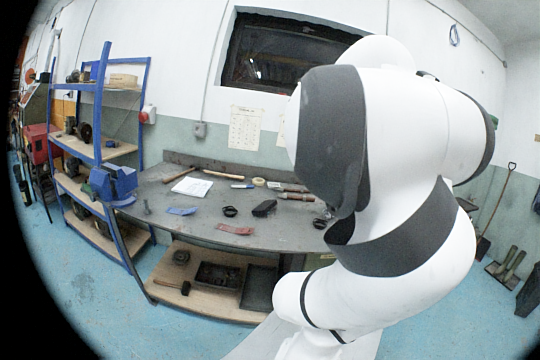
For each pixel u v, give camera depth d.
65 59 0.581
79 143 0.571
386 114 0.100
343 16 1.122
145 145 1.011
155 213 0.517
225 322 0.687
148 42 0.901
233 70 1.228
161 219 0.502
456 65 1.340
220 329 0.619
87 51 0.711
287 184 1.173
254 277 1.007
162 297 0.556
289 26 1.237
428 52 1.269
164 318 0.498
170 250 0.961
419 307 0.076
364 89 0.105
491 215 1.458
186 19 0.939
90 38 0.692
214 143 1.109
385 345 0.613
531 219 0.924
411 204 0.103
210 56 1.021
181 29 0.945
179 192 0.725
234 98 1.092
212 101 1.069
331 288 0.152
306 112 0.106
